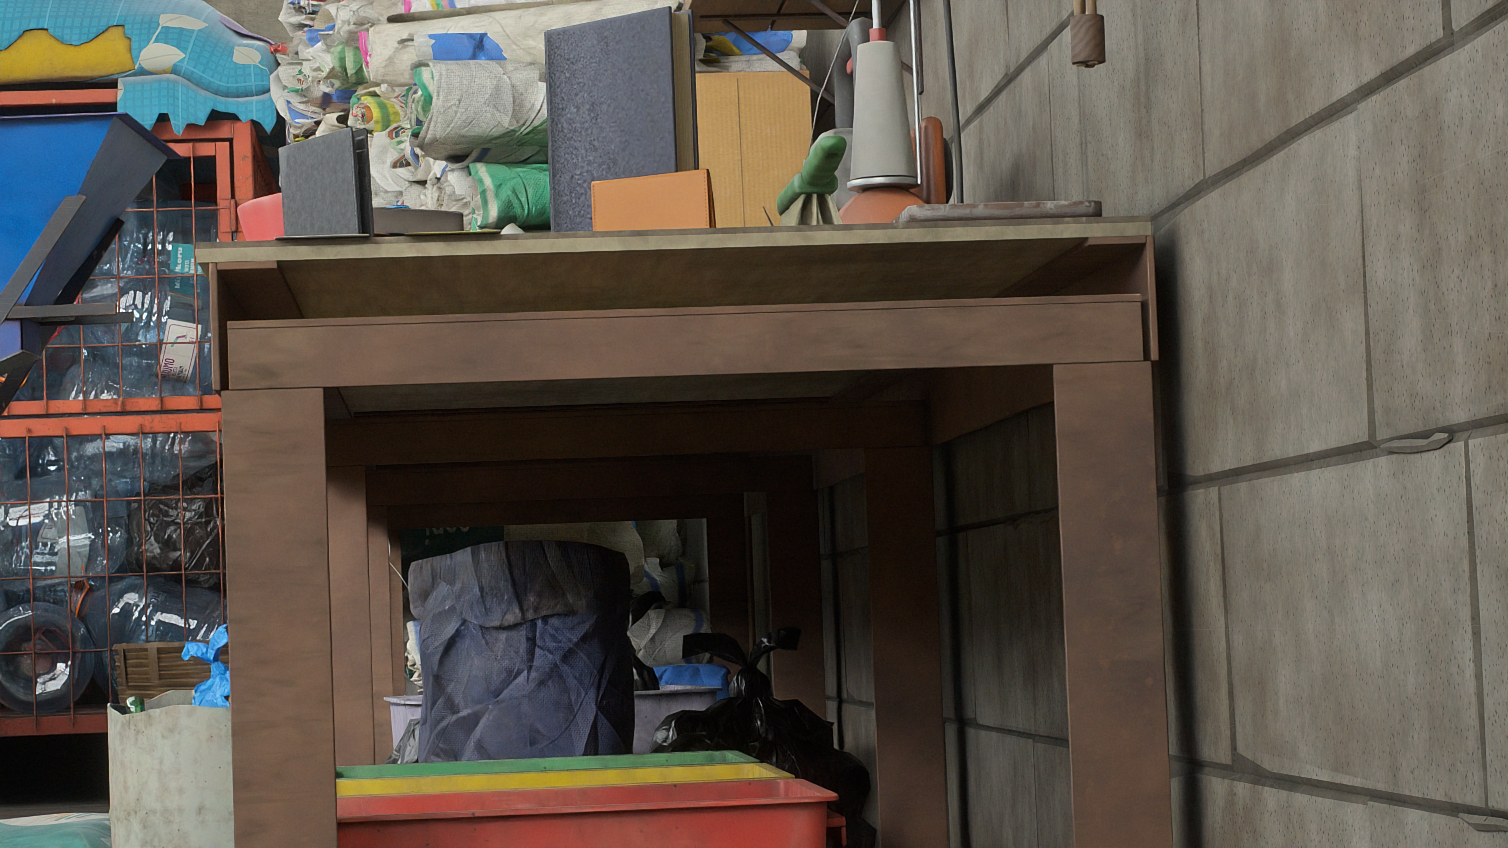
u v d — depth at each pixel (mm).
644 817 2636
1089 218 2593
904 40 4084
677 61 3022
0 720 7409
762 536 6163
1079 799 2565
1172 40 2597
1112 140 2840
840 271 2781
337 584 3718
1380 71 2029
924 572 3774
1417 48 1951
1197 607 2576
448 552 6265
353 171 2646
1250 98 2358
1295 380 2258
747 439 3766
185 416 7481
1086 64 2646
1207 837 2569
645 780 3276
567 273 2714
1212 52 2469
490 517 6124
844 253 2644
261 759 2515
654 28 3018
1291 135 2254
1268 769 2365
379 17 5084
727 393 4229
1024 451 3319
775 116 4728
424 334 2543
